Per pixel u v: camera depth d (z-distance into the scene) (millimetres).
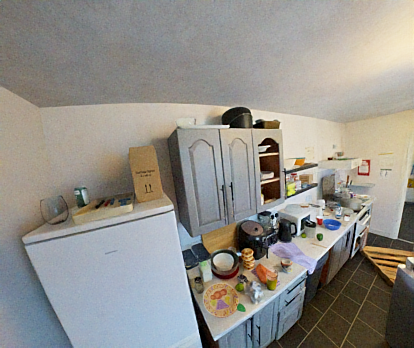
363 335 1057
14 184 486
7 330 386
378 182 2190
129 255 489
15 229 457
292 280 956
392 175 2009
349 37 468
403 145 1853
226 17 384
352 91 1006
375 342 1018
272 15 380
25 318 428
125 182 952
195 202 860
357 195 2303
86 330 434
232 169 954
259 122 1075
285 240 1400
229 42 495
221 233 1324
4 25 319
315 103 1287
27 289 451
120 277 480
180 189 911
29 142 595
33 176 596
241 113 990
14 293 411
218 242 1313
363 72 722
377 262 1622
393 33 478
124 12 328
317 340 1072
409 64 701
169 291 573
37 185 615
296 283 1062
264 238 1196
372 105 1400
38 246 360
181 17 370
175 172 964
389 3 378
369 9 381
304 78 792
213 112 1194
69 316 407
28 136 592
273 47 527
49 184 713
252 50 546
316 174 2091
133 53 487
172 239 557
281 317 1004
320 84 874
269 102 1205
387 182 2077
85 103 775
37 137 655
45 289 374
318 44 502
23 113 573
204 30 430
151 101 942
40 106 676
